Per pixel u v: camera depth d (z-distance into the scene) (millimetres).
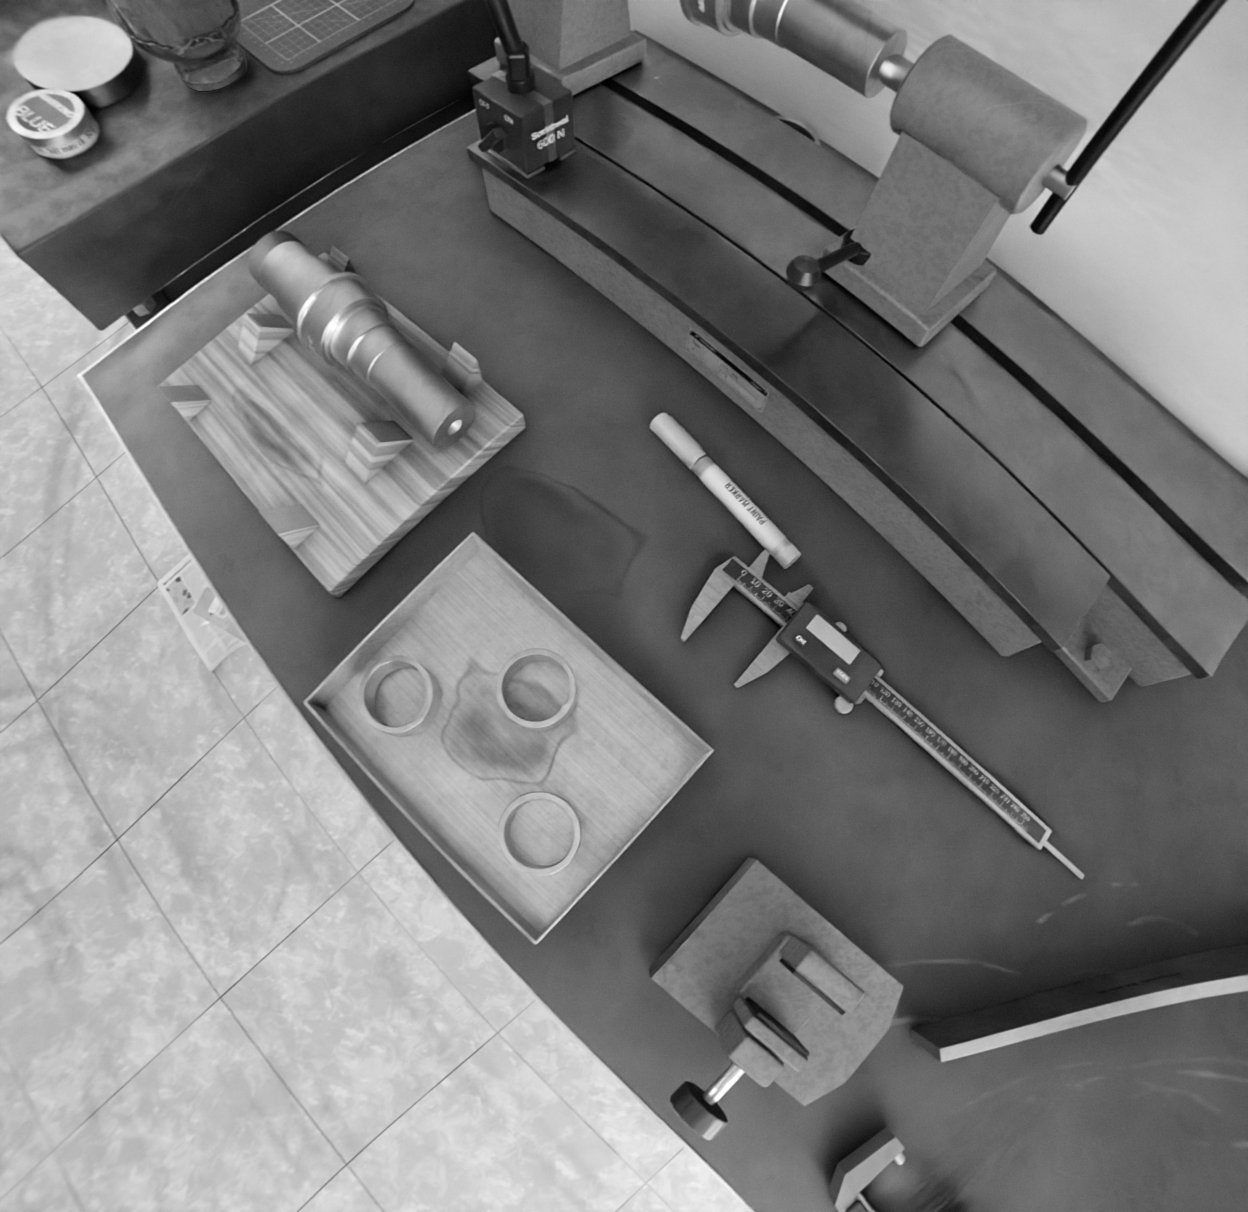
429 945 1144
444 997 1117
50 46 525
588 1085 1076
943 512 379
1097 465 392
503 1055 1089
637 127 474
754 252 434
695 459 447
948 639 429
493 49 642
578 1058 1090
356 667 409
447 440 433
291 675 416
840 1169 327
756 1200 330
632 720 410
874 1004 341
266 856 1179
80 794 1198
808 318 417
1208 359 456
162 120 523
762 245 436
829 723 413
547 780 399
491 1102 1062
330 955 1131
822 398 399
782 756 407
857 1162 324
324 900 1160
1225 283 416
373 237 525
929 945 373
